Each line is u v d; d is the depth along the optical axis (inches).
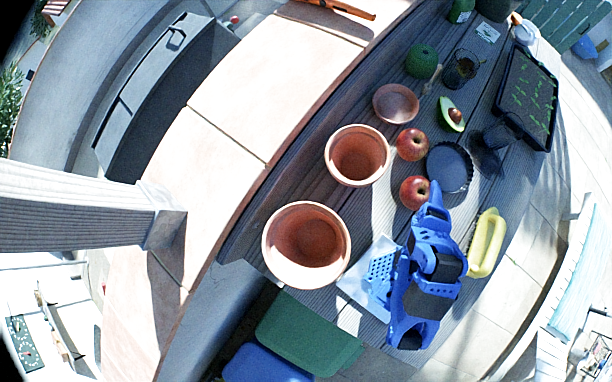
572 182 49.64
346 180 14.84
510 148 17.84
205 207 12.71
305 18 13.76
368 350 48.50
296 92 13.15
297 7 13.94
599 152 49.87
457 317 16.73
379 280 15.39
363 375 47.79
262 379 28.72
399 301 11.44
